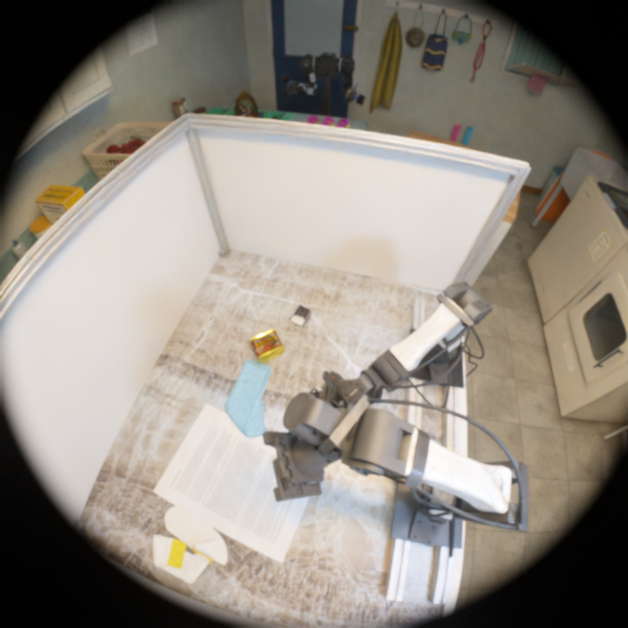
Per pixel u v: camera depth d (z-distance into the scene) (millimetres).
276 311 1175
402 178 916
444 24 2215
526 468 406
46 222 1142
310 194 1041
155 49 1605
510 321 2136
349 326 1145
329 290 1249
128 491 774
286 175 1001
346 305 1205
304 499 796
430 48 2338
